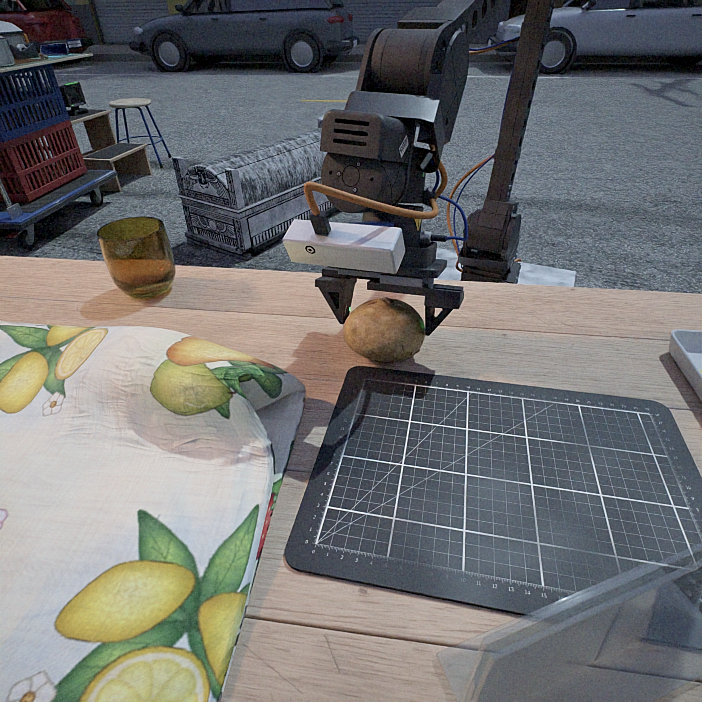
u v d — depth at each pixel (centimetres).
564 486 36.4
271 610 29.6
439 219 279.9
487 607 29.4
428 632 28.5
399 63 38.6
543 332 54.2
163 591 29.8
